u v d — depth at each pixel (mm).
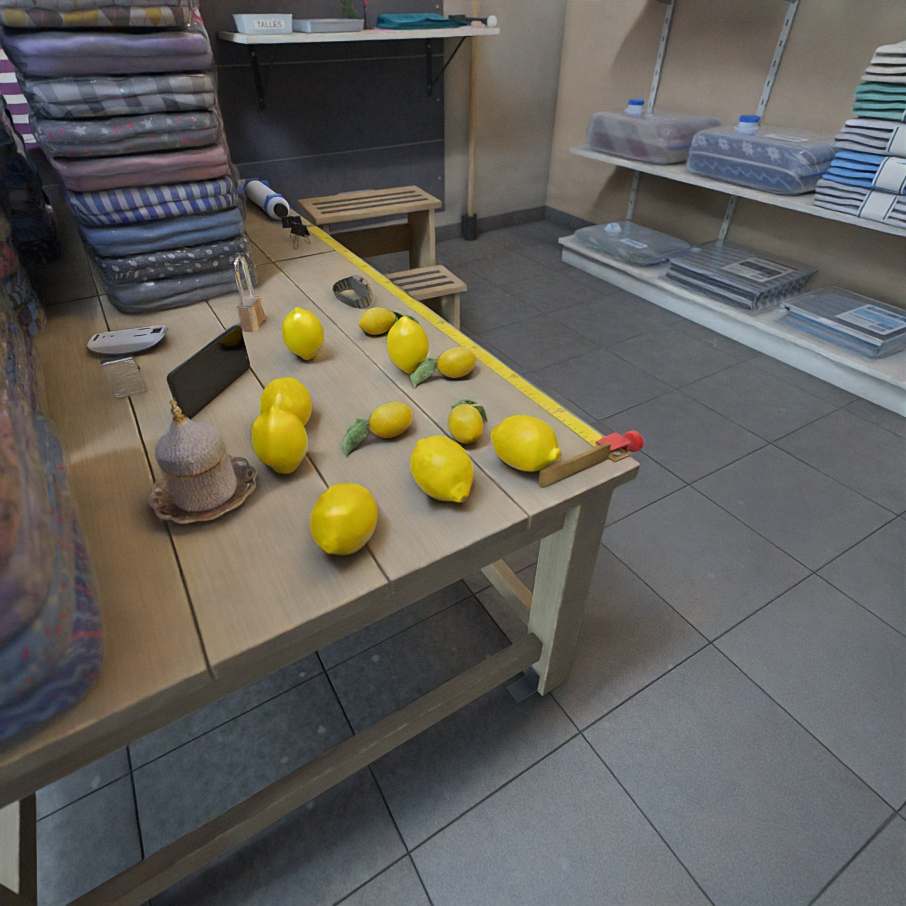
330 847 751
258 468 634
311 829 768
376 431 655
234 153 2022
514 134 2553
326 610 485
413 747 849
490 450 656
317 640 547
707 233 2148
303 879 725
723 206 2061
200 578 513
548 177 2772
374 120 2207
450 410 721
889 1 1506
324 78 2043
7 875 626
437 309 1906
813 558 1129
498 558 640
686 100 2053
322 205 1708
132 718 432
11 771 398
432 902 707
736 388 1623
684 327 1929
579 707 895
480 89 2363
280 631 469
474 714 887
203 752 847
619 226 2285
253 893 715
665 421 1500
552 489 602
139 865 630
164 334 844
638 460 1374
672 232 2277
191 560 530
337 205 1704
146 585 508
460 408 654
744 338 1822
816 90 1704
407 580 521
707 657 961
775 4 1725
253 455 652
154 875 623
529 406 727
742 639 988
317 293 1017
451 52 2225
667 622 1015
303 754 843
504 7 2239
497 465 634
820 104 1706
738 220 2030
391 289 1026
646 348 1816
